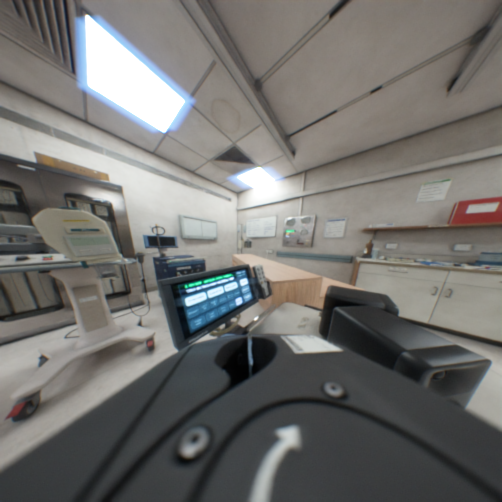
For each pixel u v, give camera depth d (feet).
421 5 2.212
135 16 2.376
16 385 2.366
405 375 0.454
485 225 3.850
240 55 2.842
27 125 3.758
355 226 6.285
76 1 2.243
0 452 1.621
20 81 3.388
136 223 5.996
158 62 2.980
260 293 1.658
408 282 4.237
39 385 2.023
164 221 6.877
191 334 0.915
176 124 4.543
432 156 4.621
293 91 3.493
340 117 4.181
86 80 3.329
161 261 4.558
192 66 3.037
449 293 3.764
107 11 2.329
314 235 7.515
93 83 3.394
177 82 3.347
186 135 5.004
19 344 3.288
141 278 6.383
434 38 2.560
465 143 4.197
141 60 2.963
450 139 4.350
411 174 4.976
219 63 2.771
